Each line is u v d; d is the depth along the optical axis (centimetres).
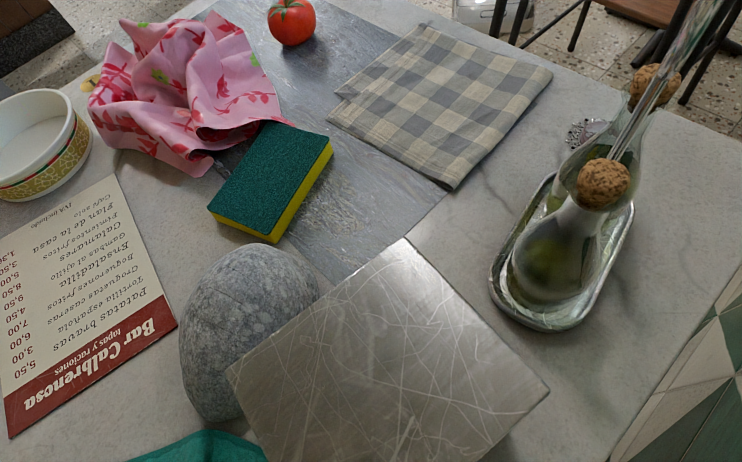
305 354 17.2
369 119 40.3
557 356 27.4
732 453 33.8
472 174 35.7
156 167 42.7
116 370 32.2
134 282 35.7
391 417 15.4
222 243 36.5
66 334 34.3
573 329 28.0
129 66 47.7
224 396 26.6
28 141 47.4
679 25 76.4
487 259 31.6
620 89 130.3
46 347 34.0
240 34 46.3
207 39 40.5
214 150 38.8
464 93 39.9
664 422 49.1
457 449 14.6
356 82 43.6
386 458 14.8
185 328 27.4
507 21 146.9
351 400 16.0
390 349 16.7
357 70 44.8
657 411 53.3
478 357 16.0
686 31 12.9
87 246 38.6
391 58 44.5
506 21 147.0
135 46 47.3
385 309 17.6
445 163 35.8
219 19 48.6
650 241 30.2
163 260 36.7
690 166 32.6
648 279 28.9
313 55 47.4
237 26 48.6
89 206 41.2
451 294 17.4
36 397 31.9
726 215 30.2
